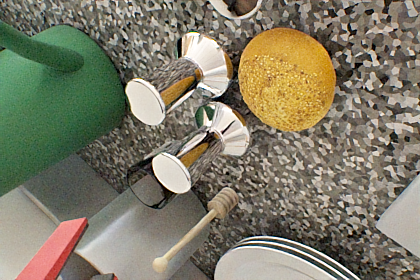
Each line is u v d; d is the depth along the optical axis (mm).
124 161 550
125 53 448
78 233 165
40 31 513
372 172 352
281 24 333
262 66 319
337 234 408
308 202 408
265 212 449
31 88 410
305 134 371
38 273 145
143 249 443
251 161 424
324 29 315
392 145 331
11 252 521
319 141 367
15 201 554
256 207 453
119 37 442
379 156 342
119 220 453
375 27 294
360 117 334
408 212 331
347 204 383
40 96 413
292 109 321
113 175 582
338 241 411
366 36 301
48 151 428
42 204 554
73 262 493
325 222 409
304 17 319
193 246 494
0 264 510
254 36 351
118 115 486
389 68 303
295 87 312
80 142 461
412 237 340
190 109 435
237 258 460
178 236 471
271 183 423
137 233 447
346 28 306
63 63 405
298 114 324
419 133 314
